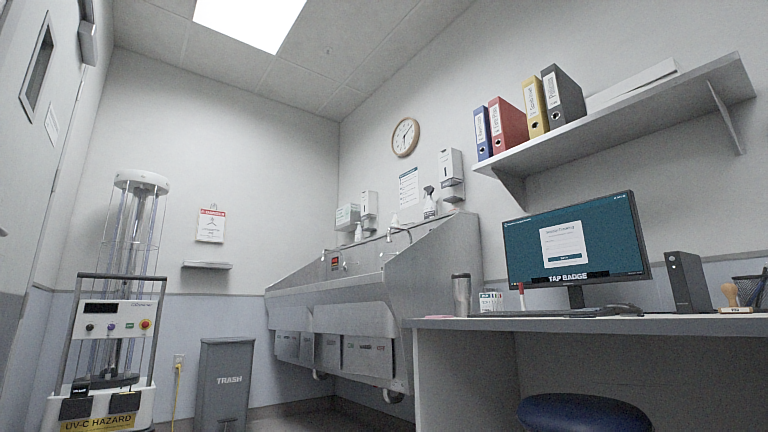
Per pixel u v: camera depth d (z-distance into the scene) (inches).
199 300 98.24
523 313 43.20
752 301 34.66
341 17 92.54
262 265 111.28
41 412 74.52
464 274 54.31
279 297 96.38
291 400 106.89
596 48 61.06
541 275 54.91
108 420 66.90
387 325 57.55
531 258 56.75
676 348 43.43
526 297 64.95
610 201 48.28
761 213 41.39
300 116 133.02
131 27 93.97
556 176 63.73
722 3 47.30
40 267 65.33
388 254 87.82
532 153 58.39
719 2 47.59
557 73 54.74
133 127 98.23
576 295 51.44
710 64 38.39
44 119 51.46
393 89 113.92
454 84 90.14
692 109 45.93
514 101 73.89
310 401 110.09
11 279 49.52
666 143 50.50
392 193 105.52
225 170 111.18
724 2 47.13
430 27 96.30
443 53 95.68
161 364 89.52
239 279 106.09
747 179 42.85
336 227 119.92
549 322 32.28
